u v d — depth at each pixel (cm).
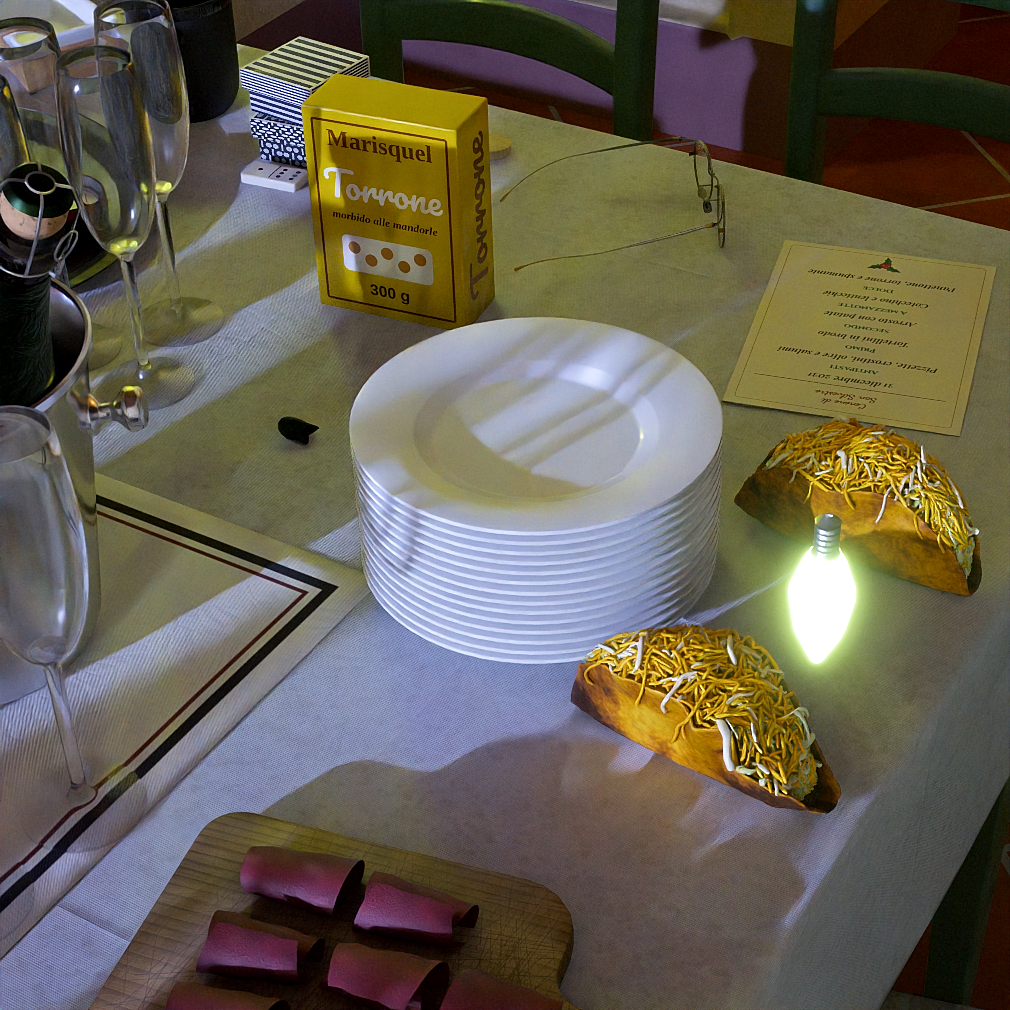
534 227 142.6
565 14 318.3
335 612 108.7
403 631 107.4
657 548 101.1
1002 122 191.3
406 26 216.1
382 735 100.9
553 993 85.5
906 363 126.8
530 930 88.3
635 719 97.3
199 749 100.3
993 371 126.0
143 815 96.8
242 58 167.3
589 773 98.3
